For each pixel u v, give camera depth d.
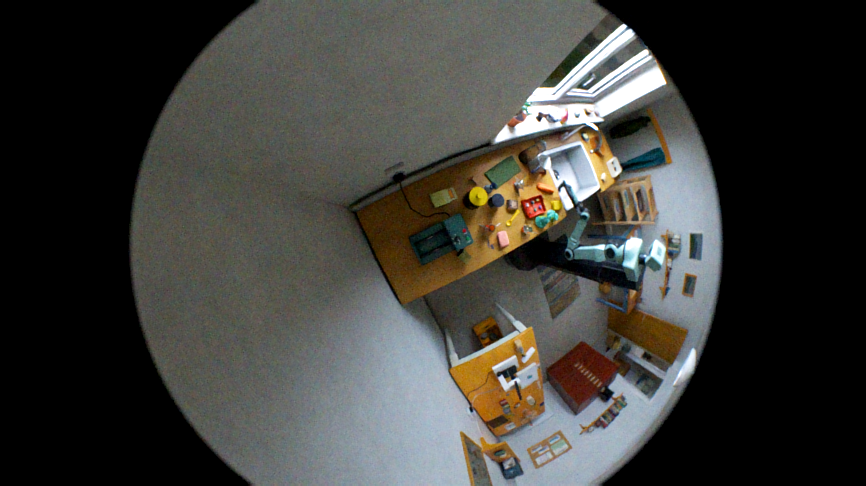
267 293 0.229
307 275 0.373
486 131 0.679
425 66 0.227
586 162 0.997
